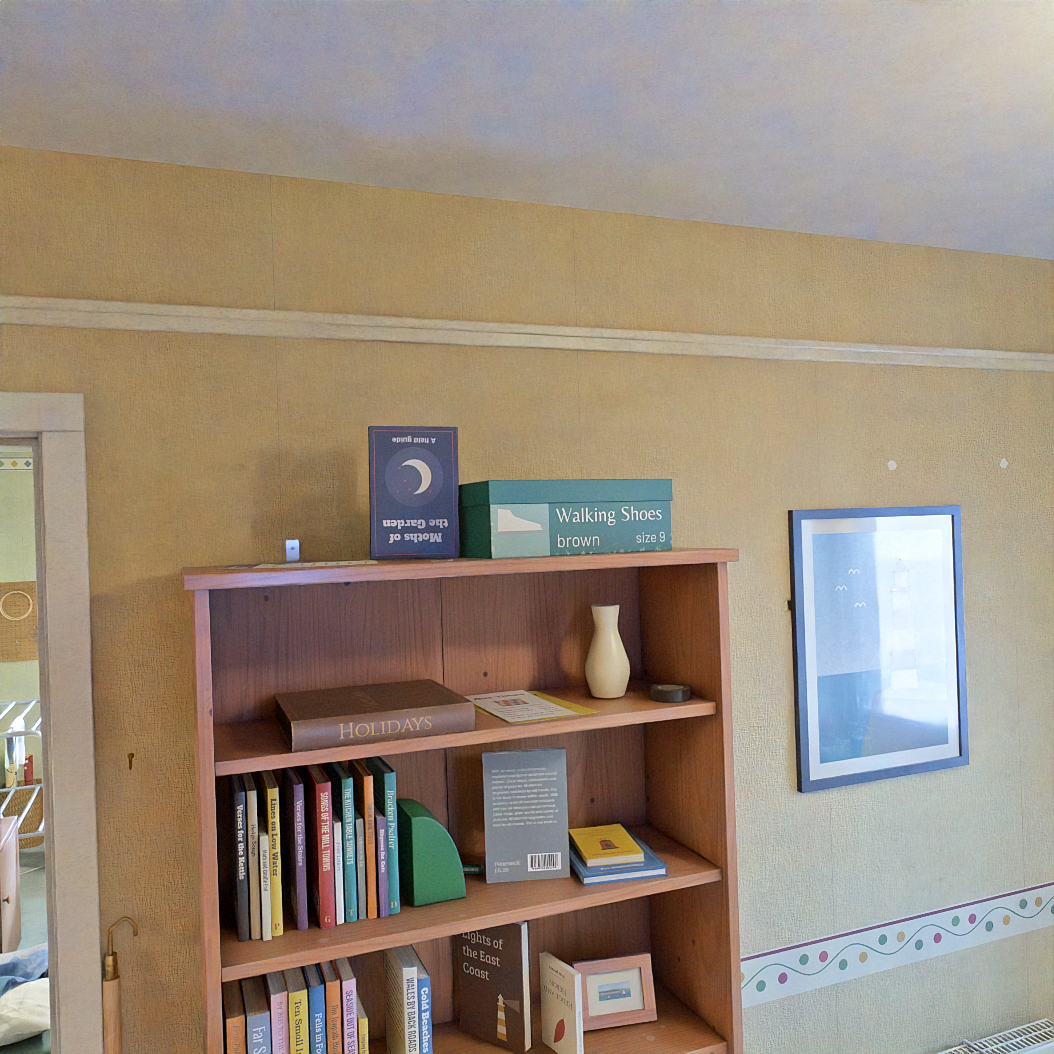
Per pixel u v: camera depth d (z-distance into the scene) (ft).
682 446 5.607
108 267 4.427
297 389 4.752
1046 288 6.788
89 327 4.368
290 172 4.699
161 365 4.509
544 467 5.263
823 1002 5.939
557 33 3.454
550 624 5.149
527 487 4.300
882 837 6.139
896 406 6.239
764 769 5.795
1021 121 4.371
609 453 5.420
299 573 3.759
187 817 4.523
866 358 6.099
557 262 5.313
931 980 6.279
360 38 3.444
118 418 4.434
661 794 5.180
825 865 5.961
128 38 3.392
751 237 5.818
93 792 4.328
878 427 6.178
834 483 6.034
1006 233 6.130
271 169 4.652
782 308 5.899
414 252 4.996
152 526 4.483
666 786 5.124
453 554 4.488
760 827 5.778
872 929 6.094
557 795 4.563
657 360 5.550
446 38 3.464
